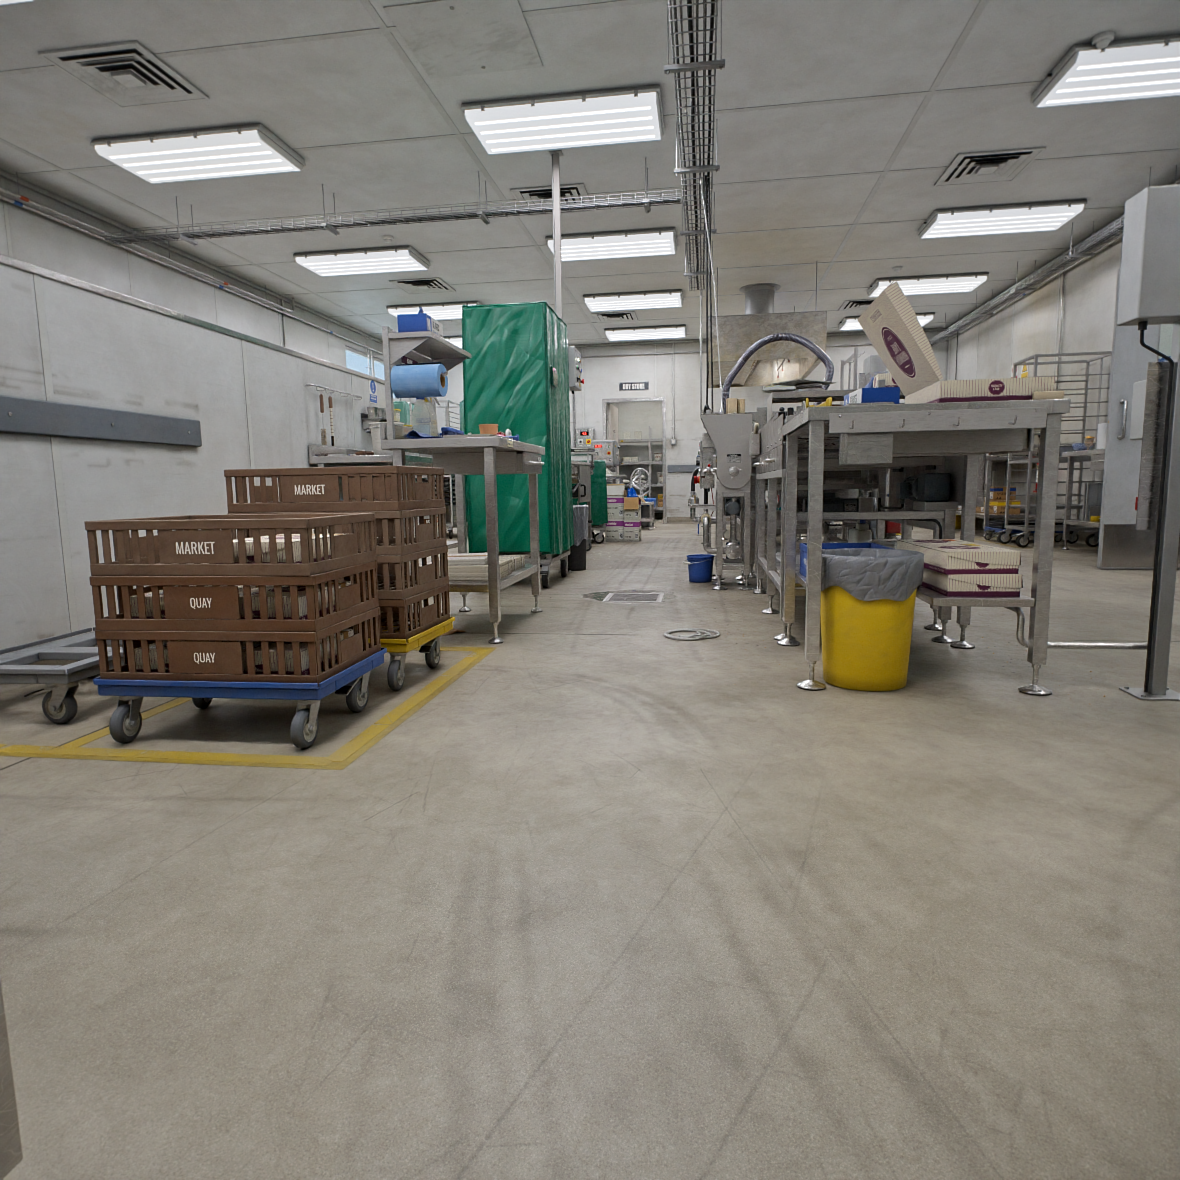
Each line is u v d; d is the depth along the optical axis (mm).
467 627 3541
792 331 8114
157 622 1914
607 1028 905
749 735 1951
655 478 14710
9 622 2566
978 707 2158
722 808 1514
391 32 3921
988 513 8554
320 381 4644
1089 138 5285
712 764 1754
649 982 988
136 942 1096
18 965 1047
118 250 6629
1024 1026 897
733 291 9309
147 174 5404
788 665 2694
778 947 1058
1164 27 3995
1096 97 4542
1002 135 5215
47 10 3696
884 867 1272
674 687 2427
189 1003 963
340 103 4631
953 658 2757
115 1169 727
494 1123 773
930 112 4872
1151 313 2075
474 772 1730
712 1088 813
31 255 5771
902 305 2217
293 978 1008
